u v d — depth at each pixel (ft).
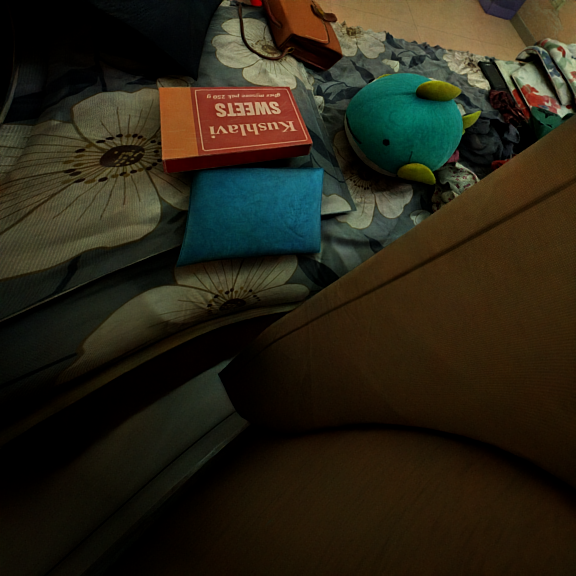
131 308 1.415
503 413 0.581
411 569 0.567
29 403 1.434
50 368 1.369
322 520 0.788
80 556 2.378
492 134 2.920
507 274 0.548
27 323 1.357
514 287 0.536
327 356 1.121
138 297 1.424
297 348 1.348
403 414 0.834
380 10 7.133
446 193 2.109
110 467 2.445
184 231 1.507
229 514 1.258
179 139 1.388
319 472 0.976
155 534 1.932
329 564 0.682
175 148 1.349
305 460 1.126
